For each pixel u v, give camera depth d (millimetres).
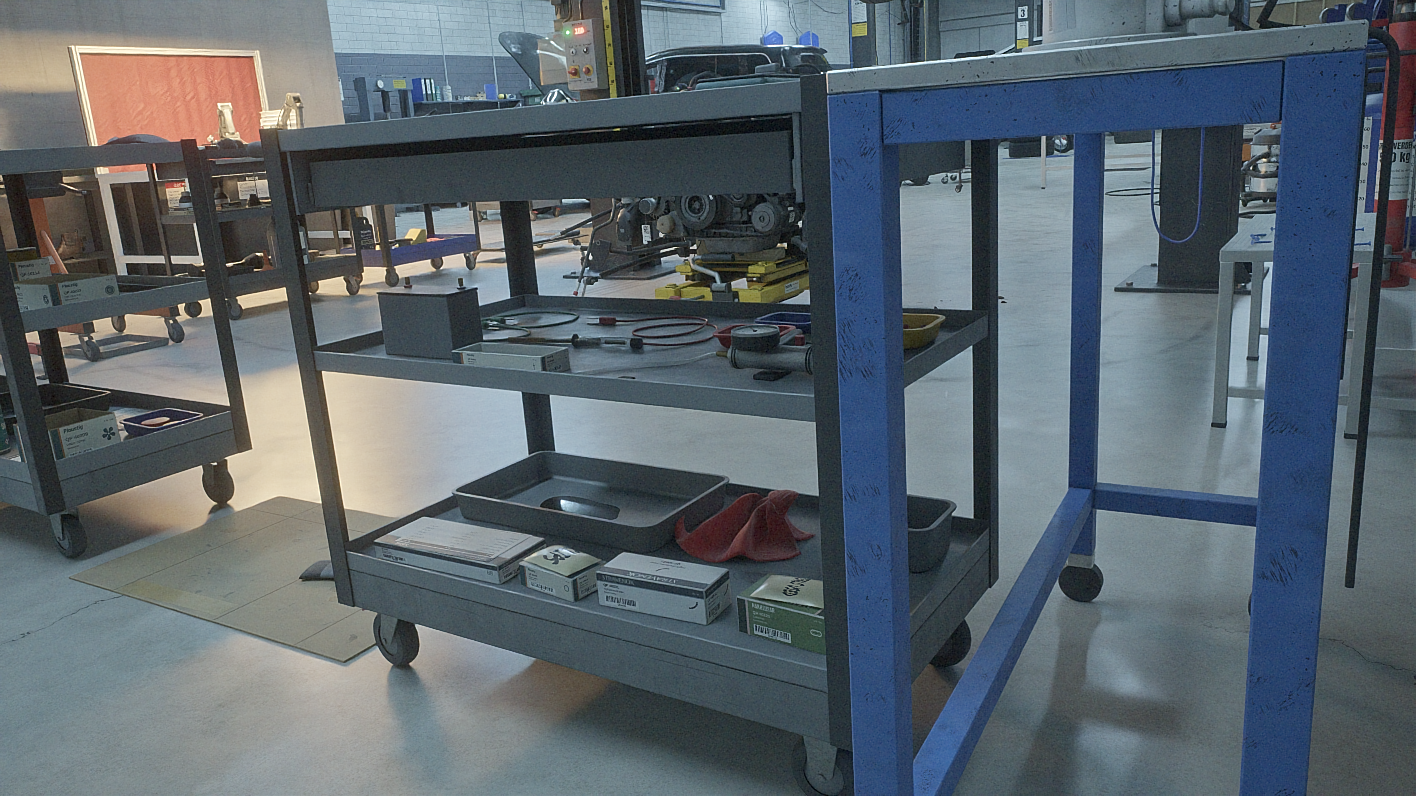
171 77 7755
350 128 1379
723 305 1718
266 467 2863
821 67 4158
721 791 1328
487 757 1438
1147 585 1802
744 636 1308
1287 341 638
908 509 1556
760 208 3950
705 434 2875
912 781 890
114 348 4933
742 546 1528
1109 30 757
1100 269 1626
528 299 1953
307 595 1998
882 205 743
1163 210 4530
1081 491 1688
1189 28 1312
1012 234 6810
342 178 1445
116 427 2348
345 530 1655
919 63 705
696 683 1281
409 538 1632
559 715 1530
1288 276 629
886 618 823
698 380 1295
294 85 9556
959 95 699
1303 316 630
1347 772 1278
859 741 864
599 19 5847
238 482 2748
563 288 5843
